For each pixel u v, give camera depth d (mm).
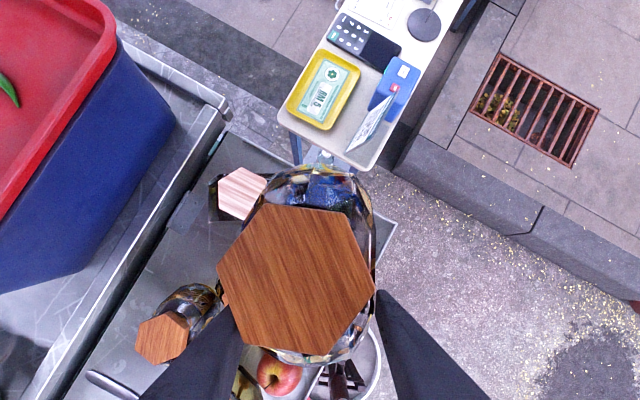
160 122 390
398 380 97
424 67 694
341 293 102
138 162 392
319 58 674
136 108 334
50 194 285
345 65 675
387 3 701
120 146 342
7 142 257
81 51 268
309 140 664
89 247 390
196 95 426
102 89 273
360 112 674
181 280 448
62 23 269
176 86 428
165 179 412
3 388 390
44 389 382
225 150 470
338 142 664
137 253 430
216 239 457
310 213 105
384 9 699
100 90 272
